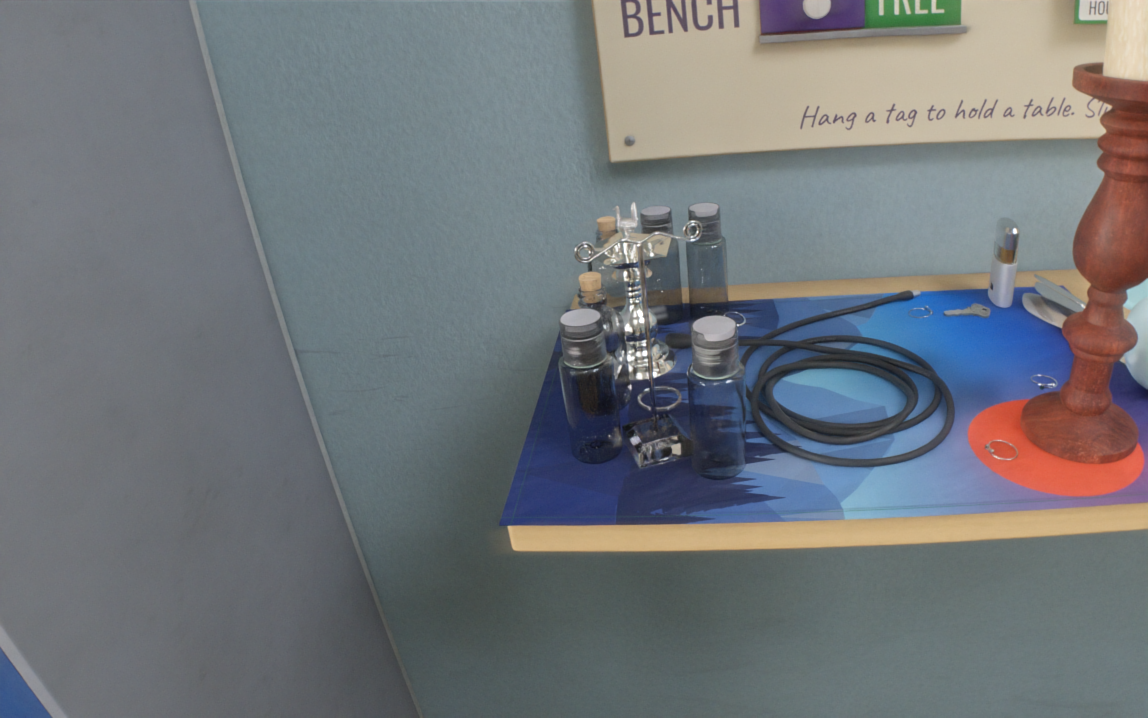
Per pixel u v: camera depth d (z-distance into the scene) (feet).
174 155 2.093
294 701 2.567
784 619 3.082
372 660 3.222
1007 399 1.629
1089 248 1.274
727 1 1.941
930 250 2.251
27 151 1.558
